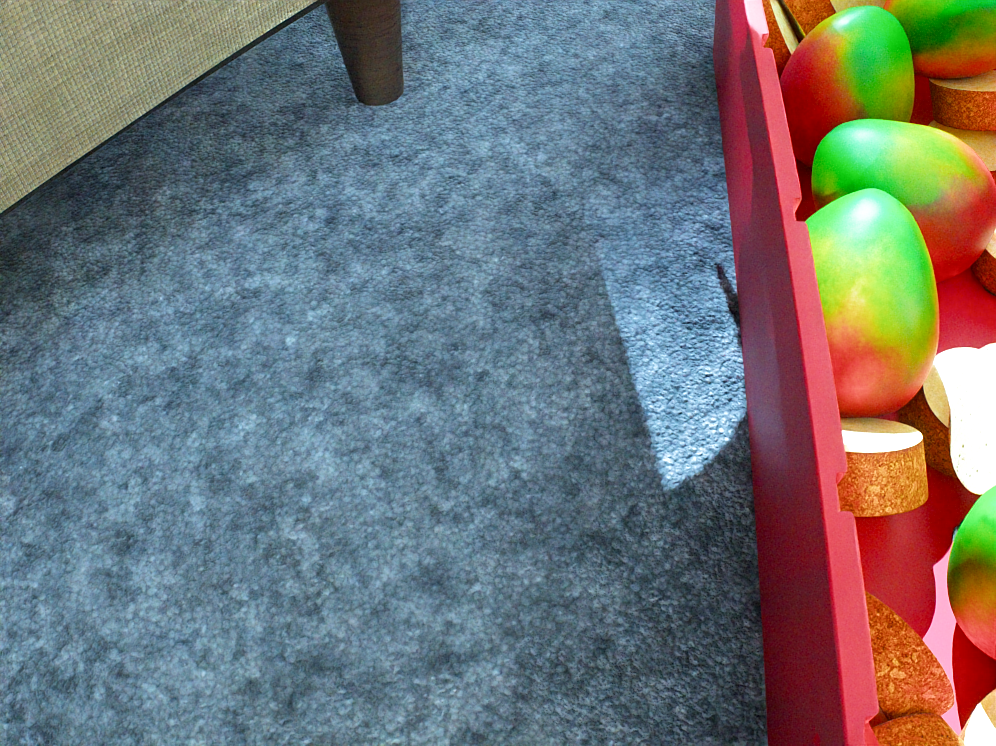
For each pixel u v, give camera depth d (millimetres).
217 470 345
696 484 338
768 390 305
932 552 311
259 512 332
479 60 542
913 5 409
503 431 357
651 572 314
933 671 233
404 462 347
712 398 366
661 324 394
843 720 154
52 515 329
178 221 448
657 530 325
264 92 526
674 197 451
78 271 424
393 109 509
